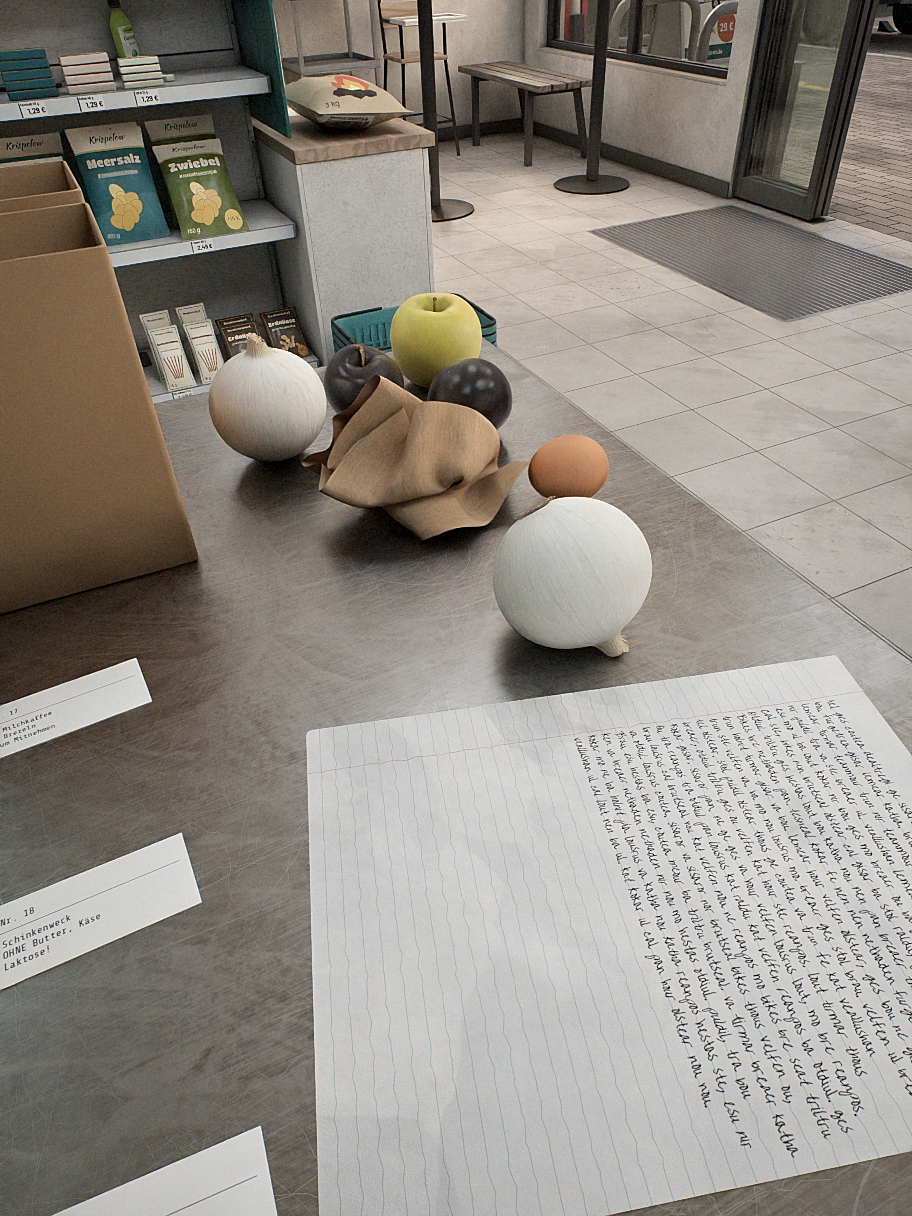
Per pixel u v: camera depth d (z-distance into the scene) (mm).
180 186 2274
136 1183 260
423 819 362
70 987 310
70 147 2338
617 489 565
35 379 415
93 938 324
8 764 395
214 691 428
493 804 367
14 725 413
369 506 506
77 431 439
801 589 476
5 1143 271
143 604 486
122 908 334
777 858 341
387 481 508
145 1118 275
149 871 346
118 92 2055
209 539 535
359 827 360
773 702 408
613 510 412
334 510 556
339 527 541
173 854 352
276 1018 299
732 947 313
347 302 2524
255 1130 271
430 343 648
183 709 419
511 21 5570
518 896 332
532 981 305
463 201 4515
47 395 422
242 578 502
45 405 425
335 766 387
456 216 4294
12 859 354
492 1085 279
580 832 354
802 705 406
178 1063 288
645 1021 293
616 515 408
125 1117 276
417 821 361
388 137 2307
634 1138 265
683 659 435
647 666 431
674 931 319
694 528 526
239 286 2757
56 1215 254
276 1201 256
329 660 443
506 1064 284
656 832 353
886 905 324
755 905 326
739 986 301
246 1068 286
